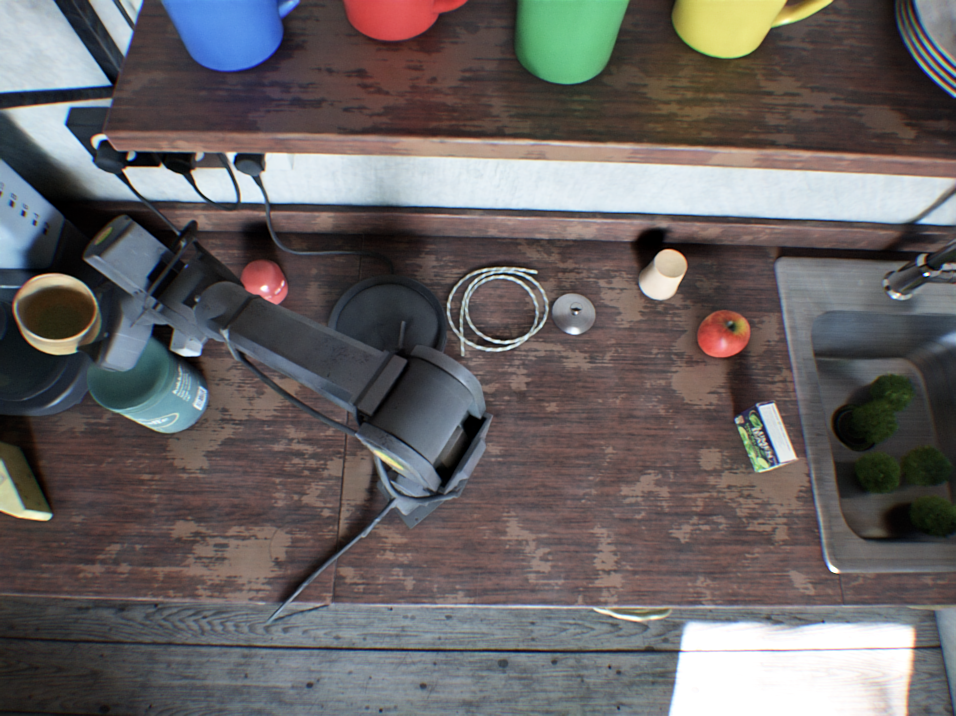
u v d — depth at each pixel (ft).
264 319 1.642
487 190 2.863
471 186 2.835
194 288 1.768
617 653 5.196
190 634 5.138
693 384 2.924
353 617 5.229
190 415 2.712
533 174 2.741
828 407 3.487
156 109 1.377
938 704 5.111
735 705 5.078
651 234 3.109
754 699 5.097
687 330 3.020
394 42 1.465
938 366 3.442
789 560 2.657
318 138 1.371
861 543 2.679
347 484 2.714
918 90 1.470
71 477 2.684
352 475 2.728
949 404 3.361
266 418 2.805
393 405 1.377
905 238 3.089
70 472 2.692
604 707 5.049
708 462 2.796
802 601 2.599
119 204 2.944
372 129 1.373
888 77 1.481
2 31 1.987
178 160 2.365
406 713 4.992
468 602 2.562
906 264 2.993
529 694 5.068
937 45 1.386
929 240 3.101
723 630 5.277
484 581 2.592
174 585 2.547
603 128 1.394
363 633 5.188
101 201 2.949
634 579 2.612
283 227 3.089
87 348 2.267
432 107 1.400
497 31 1.487
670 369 2.946
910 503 3.310
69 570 2.551
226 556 2.594
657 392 2.905
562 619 5.274
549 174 2.739
